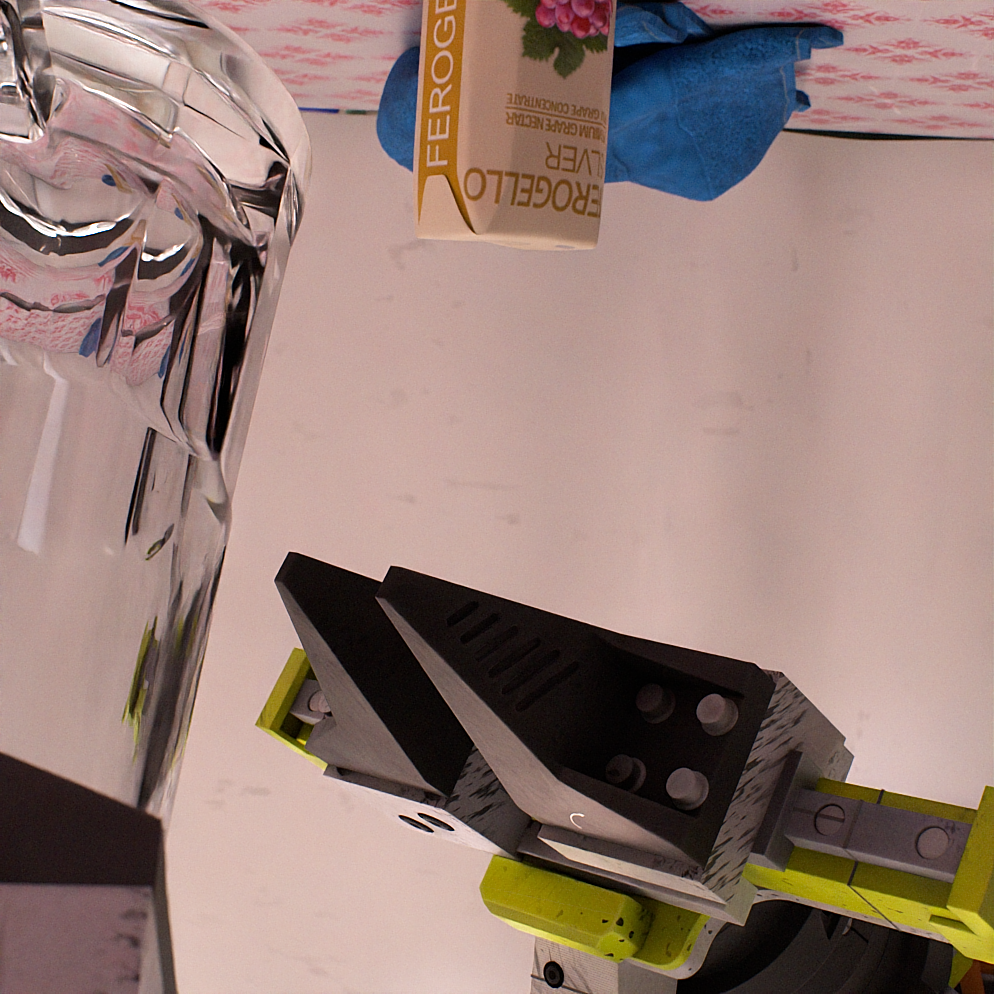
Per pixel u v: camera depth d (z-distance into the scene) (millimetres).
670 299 891
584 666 267
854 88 714
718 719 261
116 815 119
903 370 872
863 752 892
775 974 318
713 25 599
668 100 607
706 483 889
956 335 855
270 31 670
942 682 870
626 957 299
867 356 884
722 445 886
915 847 254
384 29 651
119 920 109
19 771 123
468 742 304
